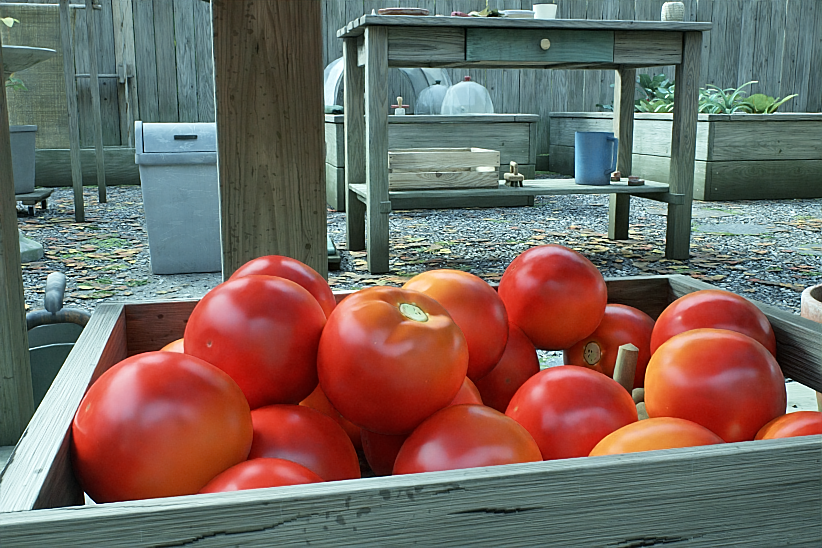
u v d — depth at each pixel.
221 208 0.697
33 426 0.324
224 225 0.699
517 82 7.136
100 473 0.311
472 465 0.347
